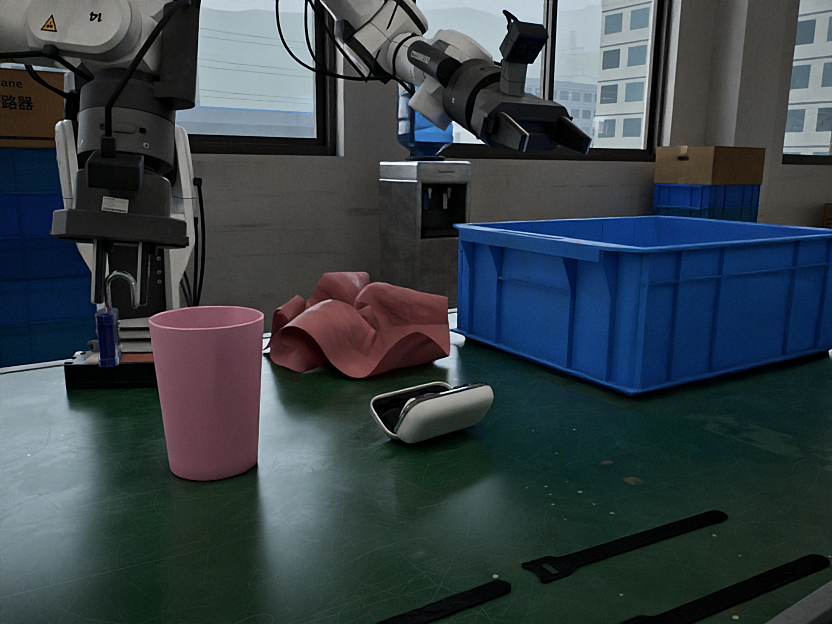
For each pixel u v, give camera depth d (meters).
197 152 3.239
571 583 0.381
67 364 0.687
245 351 0.487
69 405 0.647
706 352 0.731
